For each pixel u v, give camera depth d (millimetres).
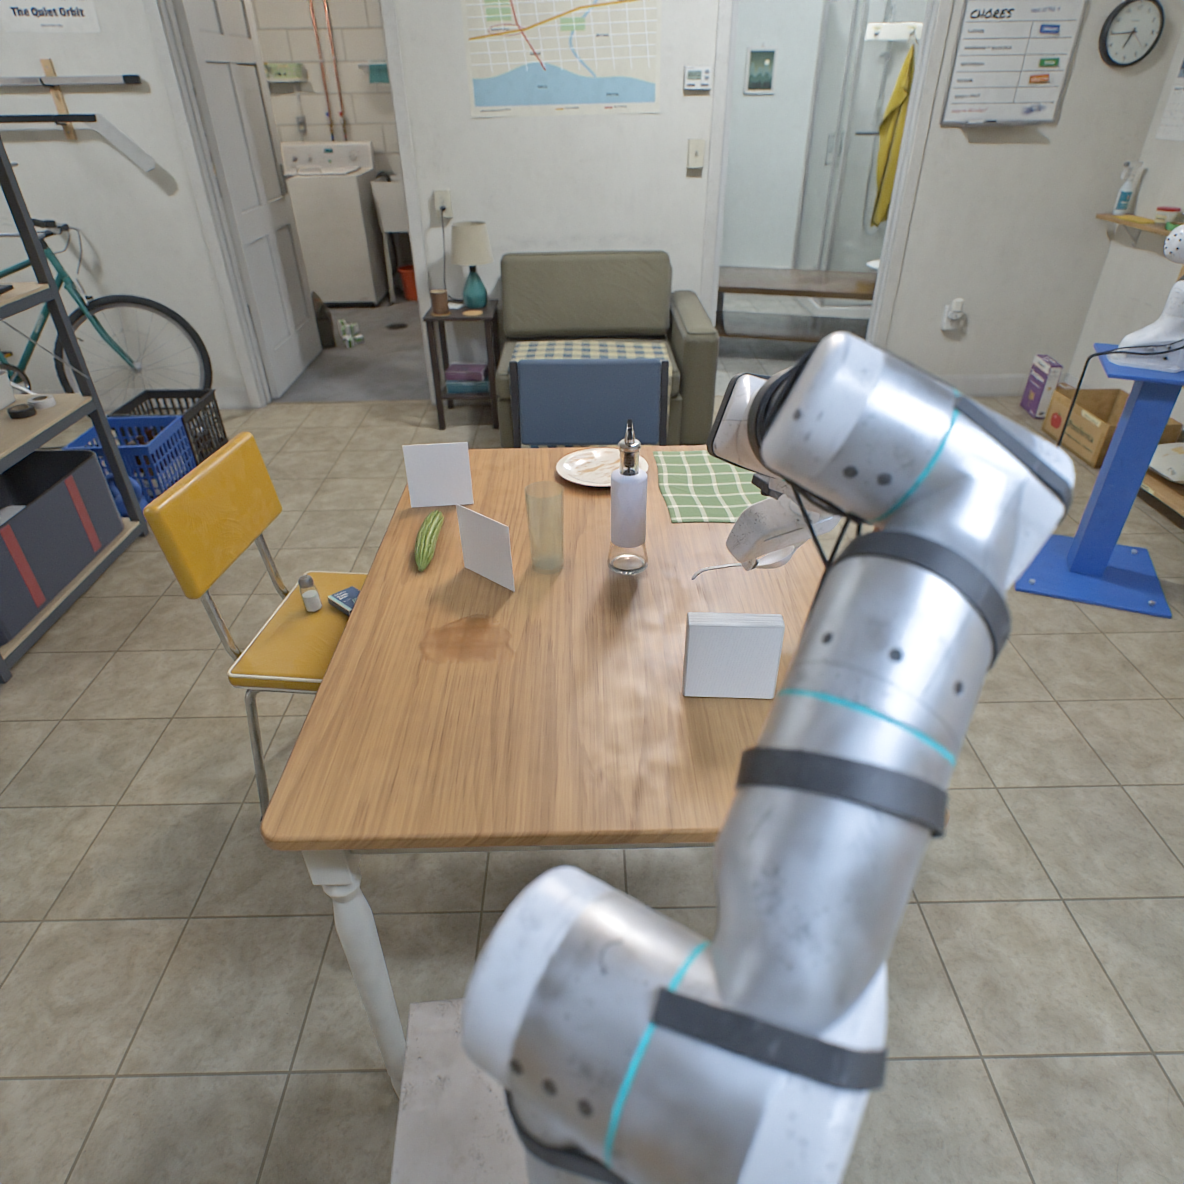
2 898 1643
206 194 3565
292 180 5457
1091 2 3231
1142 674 2212
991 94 3396
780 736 429
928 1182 1201
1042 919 1573
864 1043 365
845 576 455
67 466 2770
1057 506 472
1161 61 3349
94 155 3482
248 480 1615
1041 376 3812
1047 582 2598
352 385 4429
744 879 399
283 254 4404
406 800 907
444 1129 708
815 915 377
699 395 3311
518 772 942
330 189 5492
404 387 4389
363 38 5626
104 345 3949
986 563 446
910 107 3475
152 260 3729
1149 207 3497
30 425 2428
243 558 2816
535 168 3538
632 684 1077
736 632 987
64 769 1952
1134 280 3600
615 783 925
